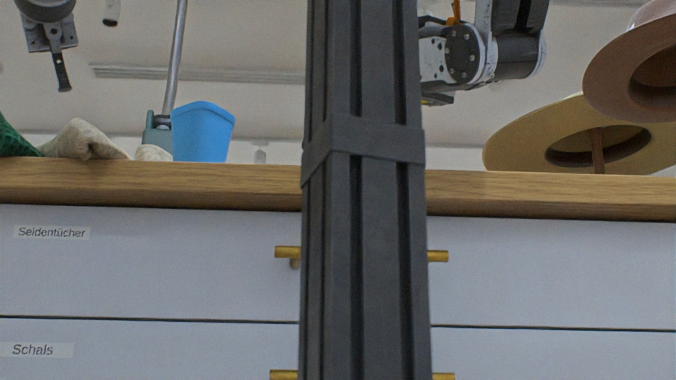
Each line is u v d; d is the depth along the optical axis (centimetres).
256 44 466.2
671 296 81.8
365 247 46.1
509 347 78.7
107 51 474.1
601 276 82.3
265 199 81.3
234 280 79.9
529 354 78.6
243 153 597.0
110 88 512.8
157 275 79.7
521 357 78.4
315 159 50.5
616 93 114.4
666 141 143.3
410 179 48.9
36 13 71.8
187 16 441.9
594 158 145.2
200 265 80.4
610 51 106.0
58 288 78.6
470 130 560.9
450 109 534.0
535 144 144.9
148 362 76.2
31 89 514.8
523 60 77.6
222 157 90.3
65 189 79.4
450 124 553.1
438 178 81.9
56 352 76.1
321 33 54.0
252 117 546.3
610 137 153.8
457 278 81.3
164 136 99.1
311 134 53.6
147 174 80.3
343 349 43.3
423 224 48.0
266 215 83.0
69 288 78.7
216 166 81.1
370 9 53.0
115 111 540.2
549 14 437.5
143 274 79.7
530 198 81.5
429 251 77.7
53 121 553.8
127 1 430.0
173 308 78.5
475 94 516.0
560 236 83.8
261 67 488.7
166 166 80.7
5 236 80.5
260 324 78.3
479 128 558.1
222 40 462.7
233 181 80.5
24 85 510.3
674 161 152.1
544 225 84.2
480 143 579.0
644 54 105.2
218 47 469.3
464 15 439.0
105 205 83.1
